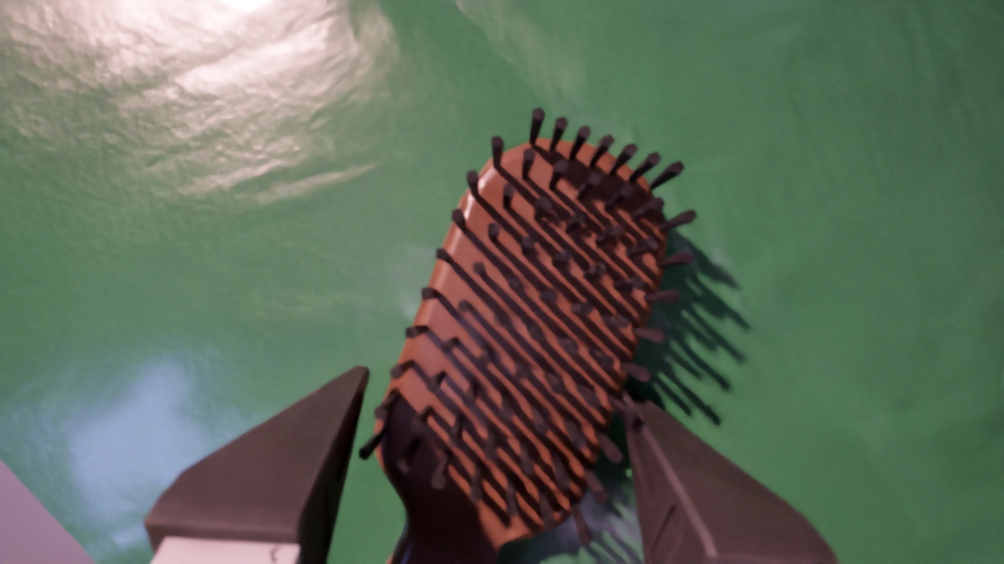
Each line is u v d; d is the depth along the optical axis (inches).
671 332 6.81
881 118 7.08
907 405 6.80
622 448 6.75
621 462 6.74
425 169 6.87
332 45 6.89
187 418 6.66
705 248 6.89
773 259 6.85
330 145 6.88
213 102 6.89
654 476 4.89
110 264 6.74
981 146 7.11
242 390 6.69
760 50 7.06
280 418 4.61
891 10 7.18
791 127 7.01
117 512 6.57
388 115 6.88
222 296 6.75
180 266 6.76
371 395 6.72
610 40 6.94
